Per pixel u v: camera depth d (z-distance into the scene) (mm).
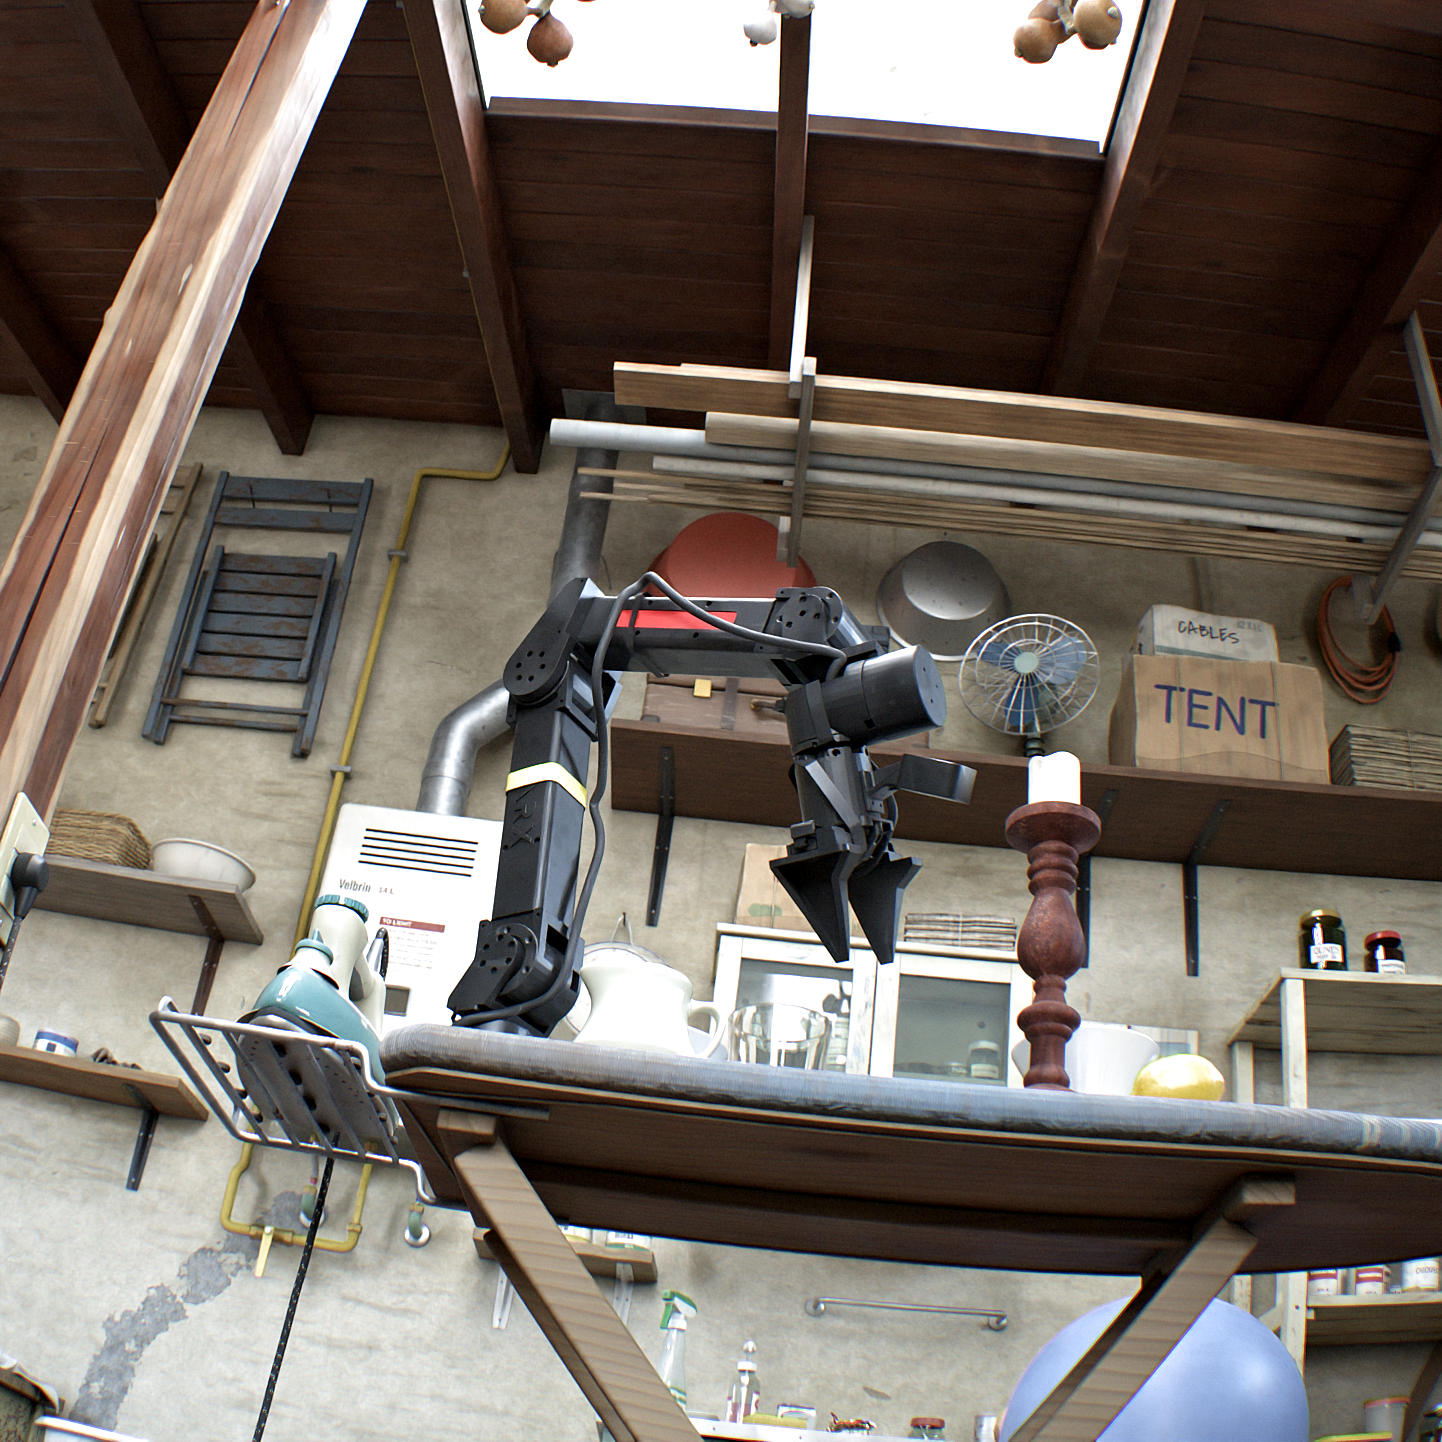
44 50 3025
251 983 3360
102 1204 3087
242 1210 3069
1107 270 2957
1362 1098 2991
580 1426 2779
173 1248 3027
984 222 3119
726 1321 2878
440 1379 2849
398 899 3190
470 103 2937
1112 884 3340
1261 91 2611
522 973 1212
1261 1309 2766
